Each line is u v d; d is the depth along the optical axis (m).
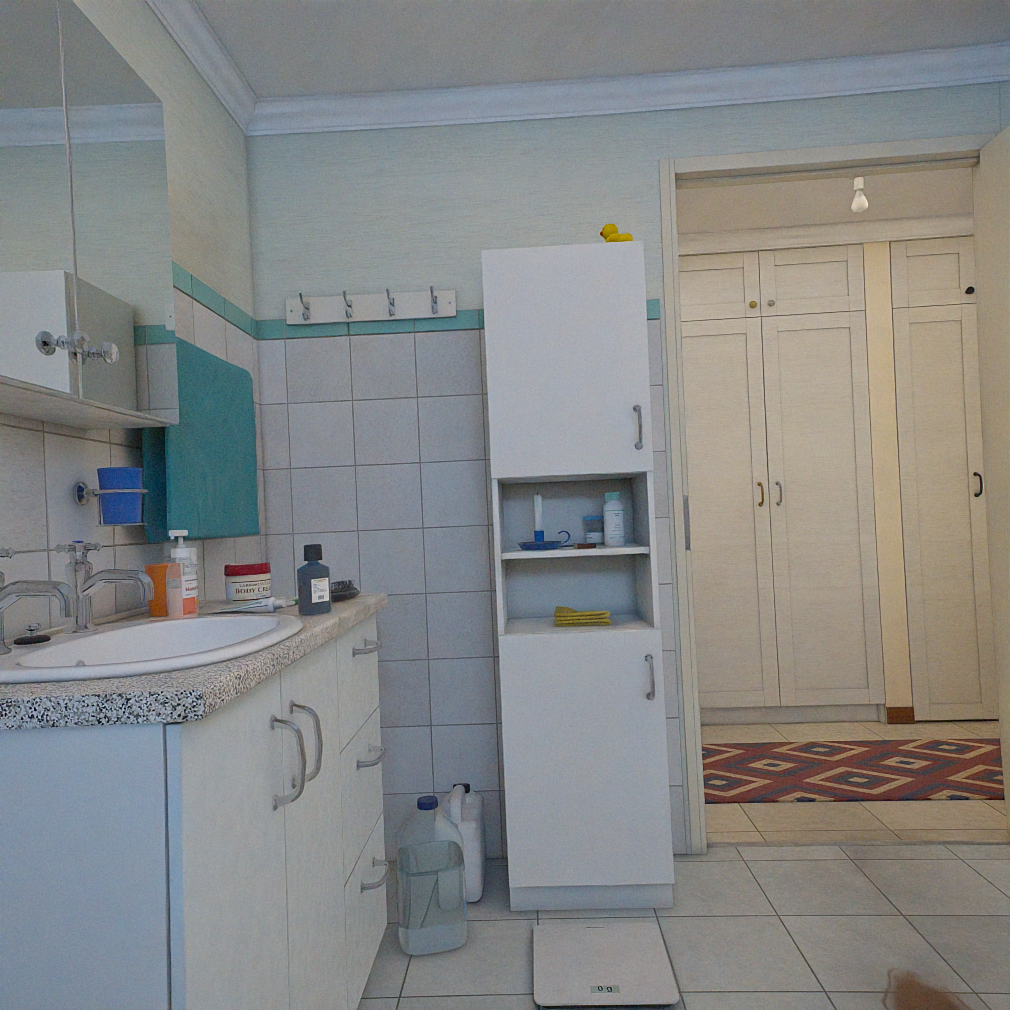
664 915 1.965
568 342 1.979
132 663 0.898
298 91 2.285
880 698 3.573
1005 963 1.736
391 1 1.916
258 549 2.287
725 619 3.612
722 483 3.620
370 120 2.353
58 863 0.803
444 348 2.342
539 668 1.972
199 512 1.670
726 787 2.812
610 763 1.963
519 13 1.980
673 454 2.315
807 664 3.595
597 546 2.158
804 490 3.605
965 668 3.568
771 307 3.613
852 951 1.789
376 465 2.346
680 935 1.872
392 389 2.346
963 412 3.582
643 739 1.960
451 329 2.342
